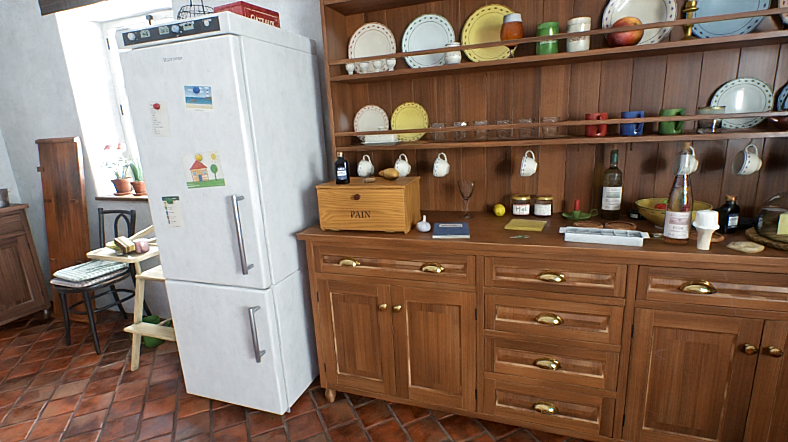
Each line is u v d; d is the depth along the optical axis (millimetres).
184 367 2061
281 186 1836
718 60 1575
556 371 1580
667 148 1702
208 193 1727
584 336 1508
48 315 3196
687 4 1452
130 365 2472
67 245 3046
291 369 1959
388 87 2046
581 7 1685
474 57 1846
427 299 1695
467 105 1936
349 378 1942
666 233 1391
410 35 1931
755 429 1385
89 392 2228
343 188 1734
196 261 1849
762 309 1293
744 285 1300
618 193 1714
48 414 2067
